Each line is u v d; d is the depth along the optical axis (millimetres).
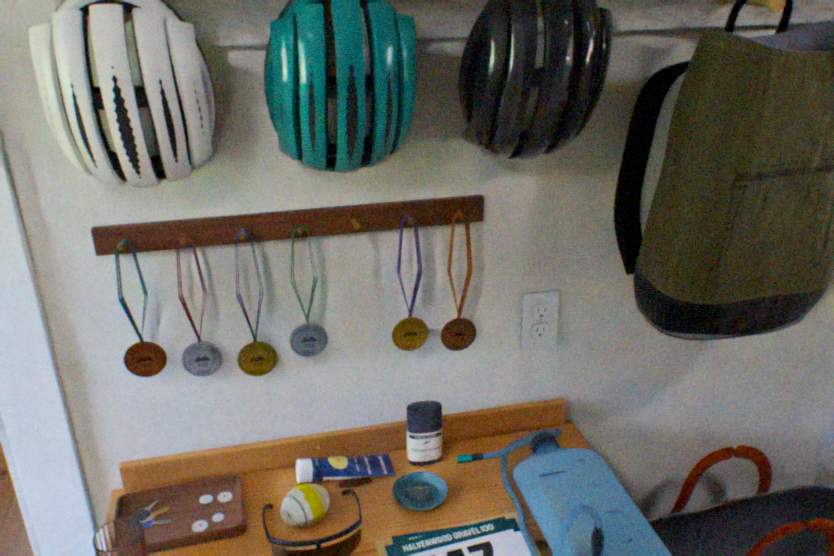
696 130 1036
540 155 1215
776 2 1036
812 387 1574
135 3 884
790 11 1077
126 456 1264
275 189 1137
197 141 967
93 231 1086
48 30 854
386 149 1034
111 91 867
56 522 1263
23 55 987
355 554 1129
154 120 906
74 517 1267
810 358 1539
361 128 973
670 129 1100
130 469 1242
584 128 1214
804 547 1630
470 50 1025
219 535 1150
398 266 1196
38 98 1011
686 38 1192
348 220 1169
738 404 1545
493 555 1118
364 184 1166
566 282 1326
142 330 1140
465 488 1261
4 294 1088
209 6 996
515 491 1253
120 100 874
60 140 930
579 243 1300
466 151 1183
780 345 1505
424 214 1195
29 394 1159
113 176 969
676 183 1088
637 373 1449
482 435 1384
